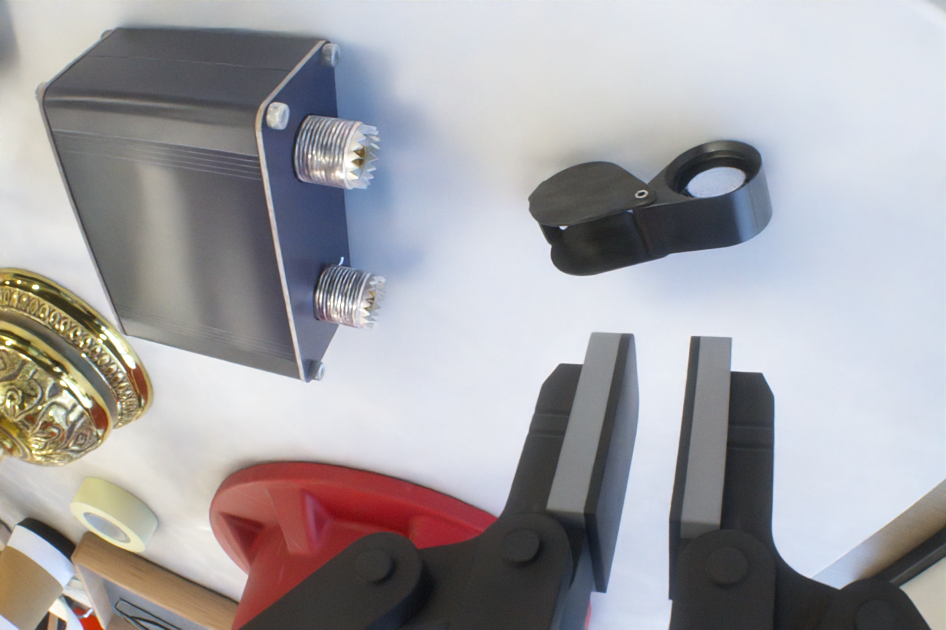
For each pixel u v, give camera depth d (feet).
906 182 0.500
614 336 0.386
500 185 0.610
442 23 0.514
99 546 1.595
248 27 0.551
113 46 0.534
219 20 0.551
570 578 0.298
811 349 0.650
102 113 0.488
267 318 0.613
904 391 0.654
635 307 0.670
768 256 0.589
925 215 0.514
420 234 0.672
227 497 1.128
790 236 0.569
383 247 0.695
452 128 0.580
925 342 0.604
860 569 5.411
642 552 0.994
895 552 5.125
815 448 0.748
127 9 0.558
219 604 1.631
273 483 1.043
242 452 1.073
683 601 0.264
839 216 0.541
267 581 1.059
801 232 0.563
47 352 0.863
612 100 0.526
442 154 0.601
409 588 0.294
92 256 0.613
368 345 0.808
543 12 0.489
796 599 0.268
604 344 0.382
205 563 1.514
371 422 0.919
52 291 0.877
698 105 0.510
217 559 1.469
